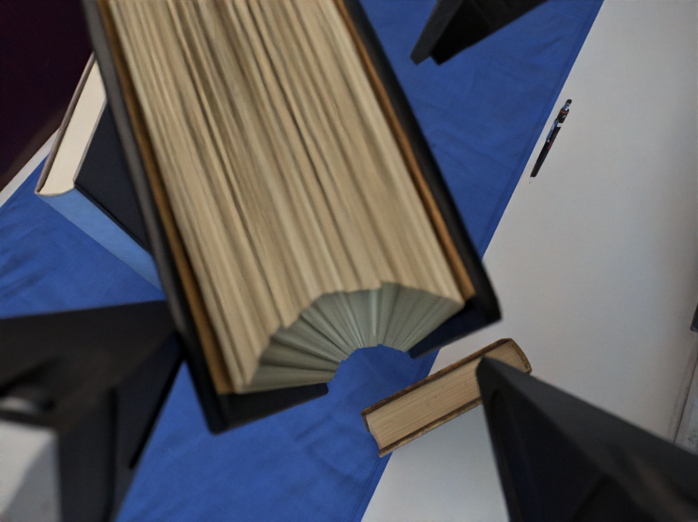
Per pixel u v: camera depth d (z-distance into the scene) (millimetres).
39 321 77
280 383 130
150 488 479
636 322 503
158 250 92
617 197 561
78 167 372
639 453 78
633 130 595
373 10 715
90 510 65
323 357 194
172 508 470
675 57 633
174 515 468
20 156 647
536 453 86
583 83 630
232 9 111
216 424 85
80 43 657
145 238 469
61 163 379
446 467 464
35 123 647
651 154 580
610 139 593
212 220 98
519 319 515
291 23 108
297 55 106
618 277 524
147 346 77
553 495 79
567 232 549
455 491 456
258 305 95
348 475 468
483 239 554
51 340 71
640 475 74
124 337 78
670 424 461
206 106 104
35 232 611
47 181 373
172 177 101
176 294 90
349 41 106
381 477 466
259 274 96
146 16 111
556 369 491
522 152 595
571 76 636
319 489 465
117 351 72
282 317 94
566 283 526
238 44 107
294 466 475
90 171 383
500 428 103
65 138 389
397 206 98
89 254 592
